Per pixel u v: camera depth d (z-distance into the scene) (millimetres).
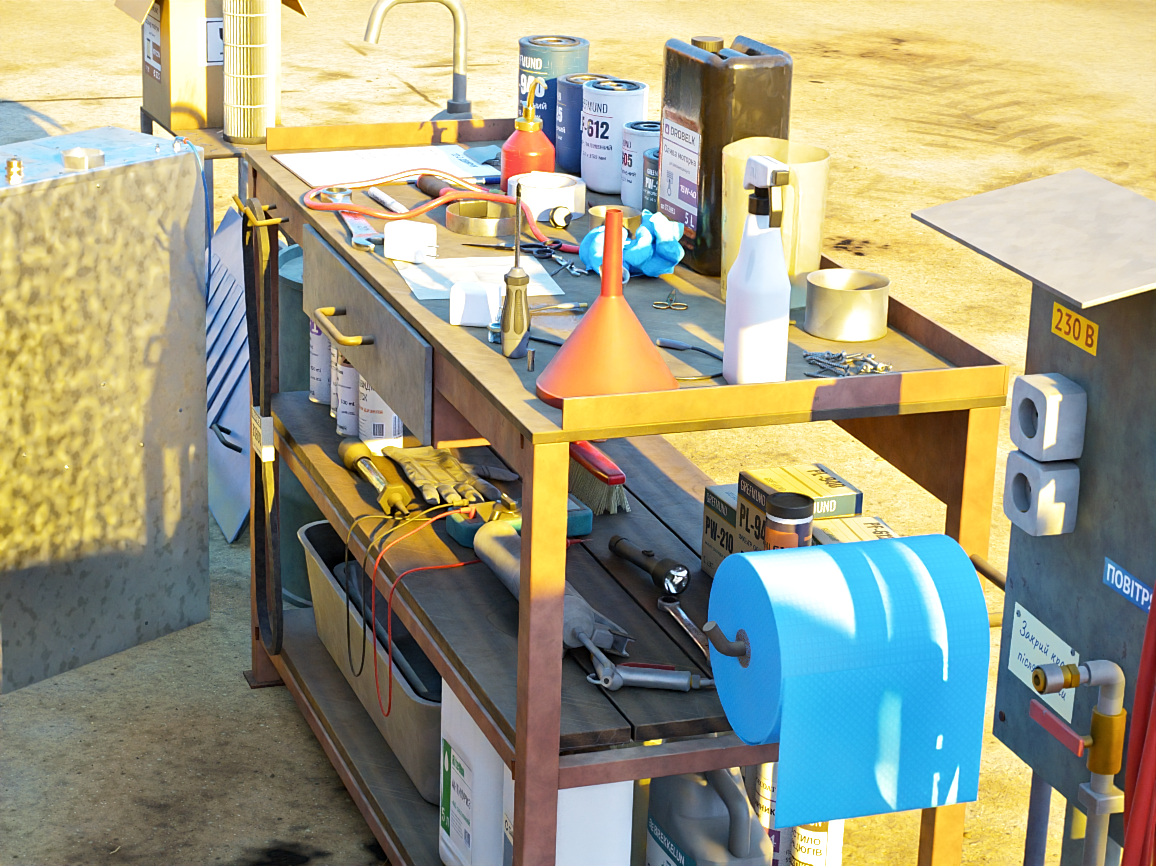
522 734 2938
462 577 3434
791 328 3220
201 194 4323
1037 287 2574
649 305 3298
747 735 2788
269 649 4084
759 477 3288
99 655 4381
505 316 3046
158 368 4337
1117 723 2452
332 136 4097
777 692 2702
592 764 2969
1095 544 2506
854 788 2761
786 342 2938
